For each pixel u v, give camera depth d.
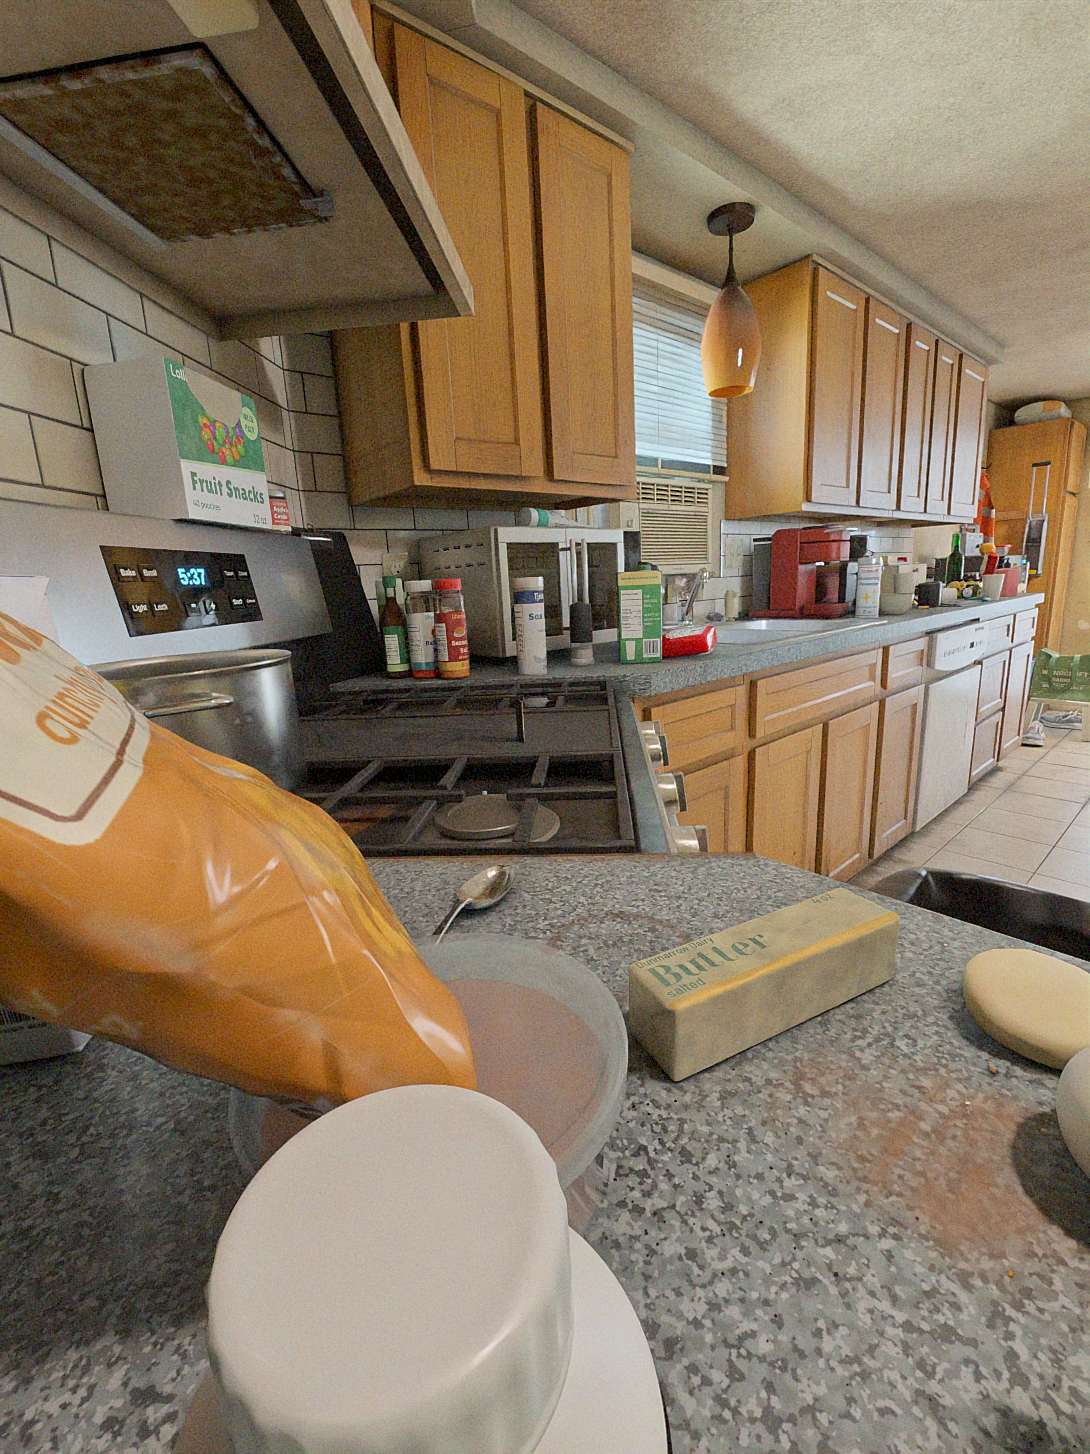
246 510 0.890
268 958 0.118
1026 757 3.449
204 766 0.141
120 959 0.100
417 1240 0.065
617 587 1.274
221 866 0.115
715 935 0.253
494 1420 0.055
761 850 1.557
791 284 1.952
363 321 1.003
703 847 0.600
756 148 1.494
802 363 1.972
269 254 0.833
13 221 0.653
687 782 1.306
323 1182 0.072
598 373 1.390
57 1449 0.128
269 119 0.590
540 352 1.297
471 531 1.313
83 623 0.605
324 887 0.136
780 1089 0.214
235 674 0.498
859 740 1.872
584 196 1.294
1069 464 3.813
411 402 1.129
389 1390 0.052
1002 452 4.045
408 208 0.695
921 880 0.615
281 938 0.121
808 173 1.599
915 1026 0.240
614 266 1.366
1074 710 4.361
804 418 2.002
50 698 0.113
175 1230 0.175
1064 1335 0.139
